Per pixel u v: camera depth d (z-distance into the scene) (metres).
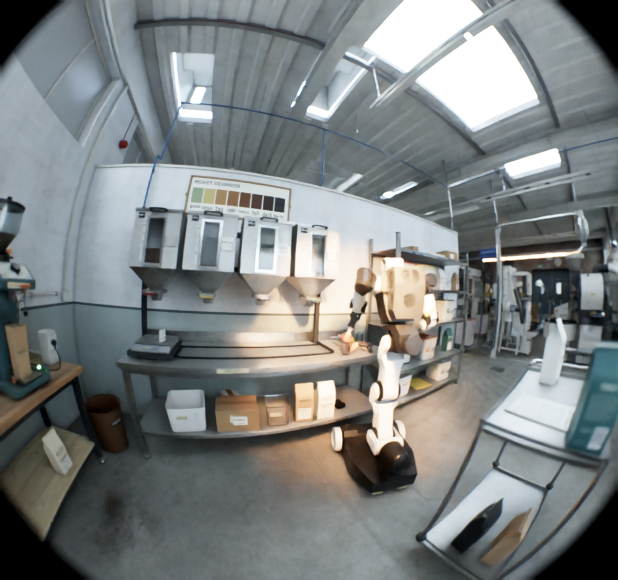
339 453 1.299
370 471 0.933
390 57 1.542
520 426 0.352
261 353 1.493
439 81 1.693
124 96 1.157
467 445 1.119
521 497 0.348
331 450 1.338
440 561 0.260
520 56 0.618
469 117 2.135
